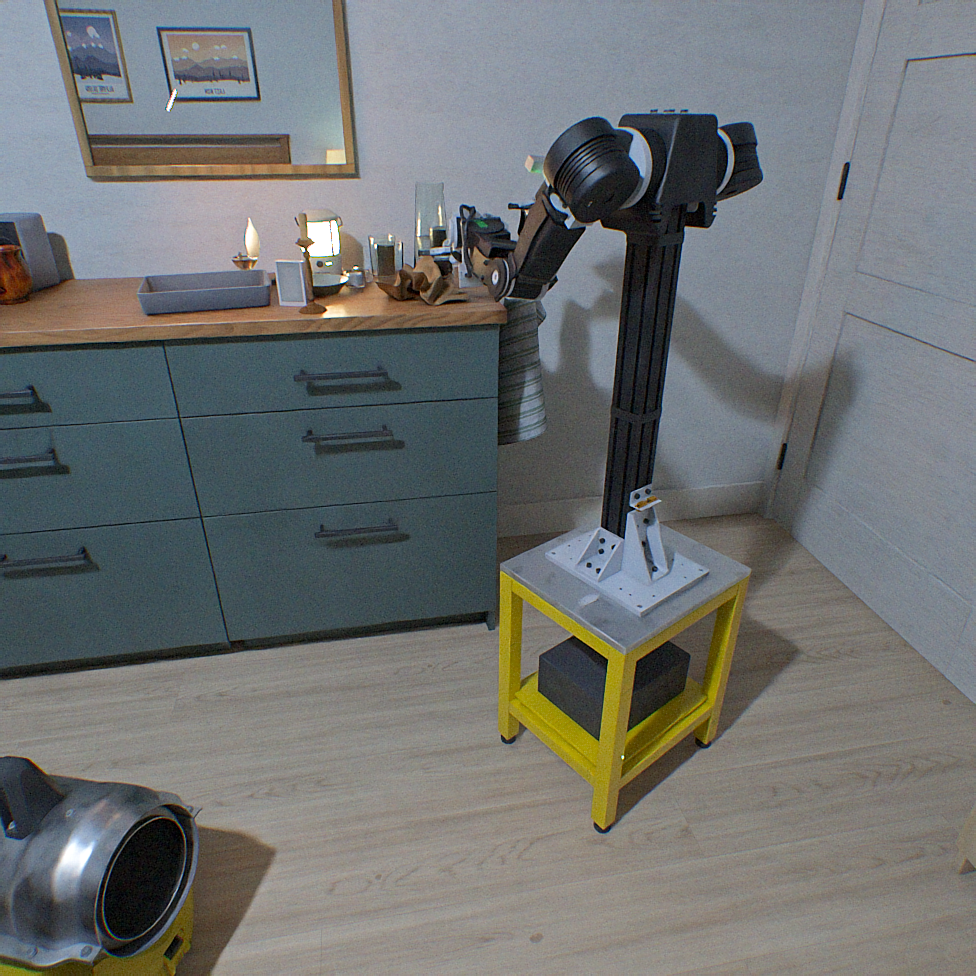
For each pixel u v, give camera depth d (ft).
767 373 7.330
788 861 4.301
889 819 4.560
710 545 7.483
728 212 6.457
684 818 4.564
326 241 5.454
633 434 3.887
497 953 3.824
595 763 4.358
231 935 3.906
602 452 7.404
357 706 5.427
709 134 3.215
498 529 7.557
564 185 3.017
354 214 5.873
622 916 4.003
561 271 6.424
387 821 4.540
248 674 5.737
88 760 4.967
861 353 6.340
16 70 5.015
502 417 5.695
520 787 4.773
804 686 5.626
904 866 4.273
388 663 5.856
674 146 3.102
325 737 5.155
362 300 5.005
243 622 5.629
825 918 3.994
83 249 5.621
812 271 6.783
